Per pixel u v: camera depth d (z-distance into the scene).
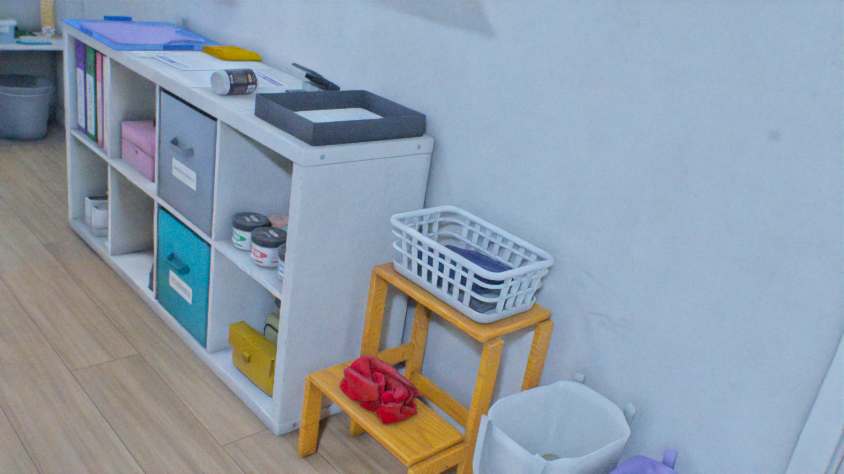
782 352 1.344
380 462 1.895
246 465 1.812
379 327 1.869
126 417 1.906
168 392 2.024
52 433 1.812
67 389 1.972
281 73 2.309
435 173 1.928
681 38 1.389
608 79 1.515
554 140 1.637
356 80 2.102
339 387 1.732
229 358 2.147
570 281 1.666
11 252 2.602
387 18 1.968
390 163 1.818
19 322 2.220
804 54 1.239
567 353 1.705
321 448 1.910
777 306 1.337
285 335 1.814
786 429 1.361
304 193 1.676
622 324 1.584
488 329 1.569
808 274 1.290
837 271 1.255
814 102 1.239
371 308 1.821
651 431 1.573
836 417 1.278
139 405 1.956
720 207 1.386
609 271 1.586
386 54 1.993
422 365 2.089
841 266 1.249
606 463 1.478
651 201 1.488
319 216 1.732
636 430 1.600
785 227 1.305
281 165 2.068
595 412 1.608
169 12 2.859
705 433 1.482
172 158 2.125
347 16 2.087
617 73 1.498
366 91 2.015
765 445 1.395
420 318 1.965
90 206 2.768
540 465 1.362
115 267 2.575
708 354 1.450
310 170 1.662
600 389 1.653
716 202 1.390
